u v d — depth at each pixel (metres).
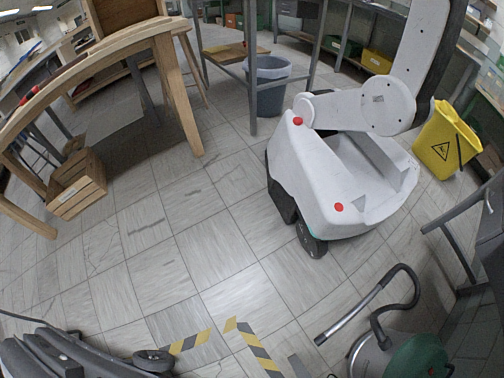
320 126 0.607
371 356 0.390
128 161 1.088
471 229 0.732
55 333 0.356
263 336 0.602
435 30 0.142
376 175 0.622
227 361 0.545
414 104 0.282
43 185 0.795
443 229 0.633
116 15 0.486
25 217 0.550
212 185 0.970
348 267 0.731
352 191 0.500
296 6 1.523
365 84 0.357
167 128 1.235
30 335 0.229
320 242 0.626
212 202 0.919
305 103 0.592
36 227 0.627
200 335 0.602
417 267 0.684
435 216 0.820
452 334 0.364
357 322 0.597
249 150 1.092
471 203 0.443
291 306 0.662
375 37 1.408
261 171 1.010
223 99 1.397
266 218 0.869
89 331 0.540
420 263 0.691
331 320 0.617
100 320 0.585
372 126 0.394
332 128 0.551
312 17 1.715
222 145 1.119
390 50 1.356
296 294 0.687
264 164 1.035
